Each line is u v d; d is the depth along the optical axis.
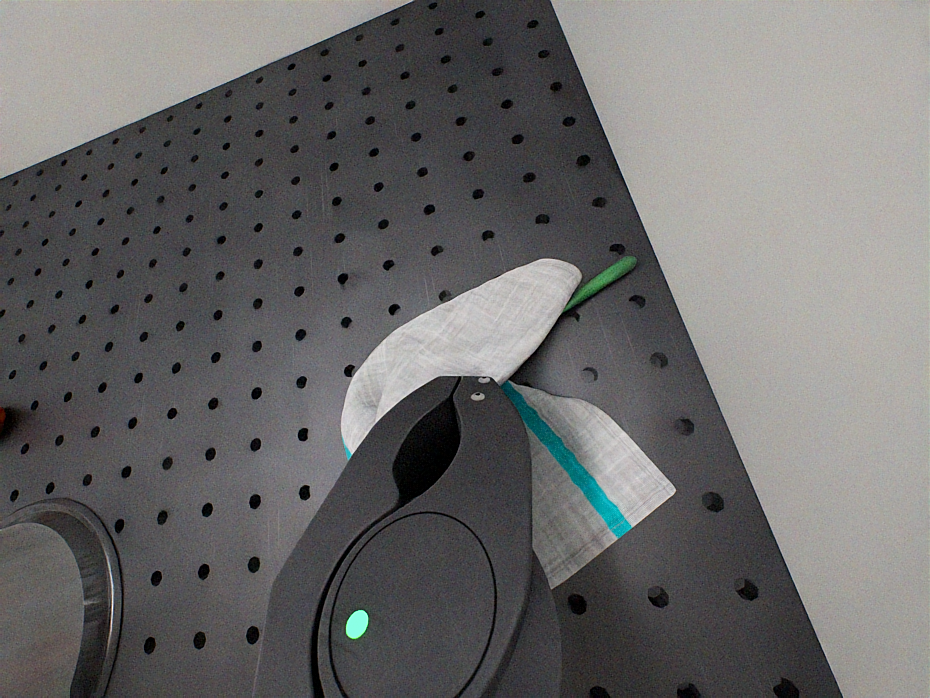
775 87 0.124
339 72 0.376
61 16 0.342
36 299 0.395
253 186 0.359
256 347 0.307
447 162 0.306
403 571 0.069
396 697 0.052
